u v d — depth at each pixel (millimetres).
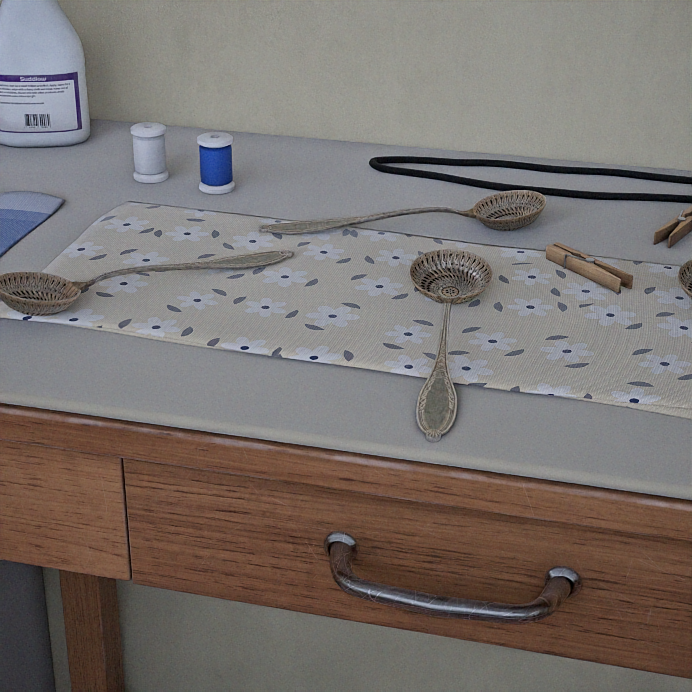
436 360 785
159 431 747
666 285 905
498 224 981
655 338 832
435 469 712
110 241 968
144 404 757
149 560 827
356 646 1447
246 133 1206
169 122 1238
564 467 699
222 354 813
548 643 777
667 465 702
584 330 842
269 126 1214
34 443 772
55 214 1022
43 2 1118
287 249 958
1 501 840
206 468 749
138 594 1495
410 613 793
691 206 1017
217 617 1480
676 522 687
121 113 1246
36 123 1151
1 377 785
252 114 1213
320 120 1199
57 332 839
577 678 1390
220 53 1196
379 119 1185
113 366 798
